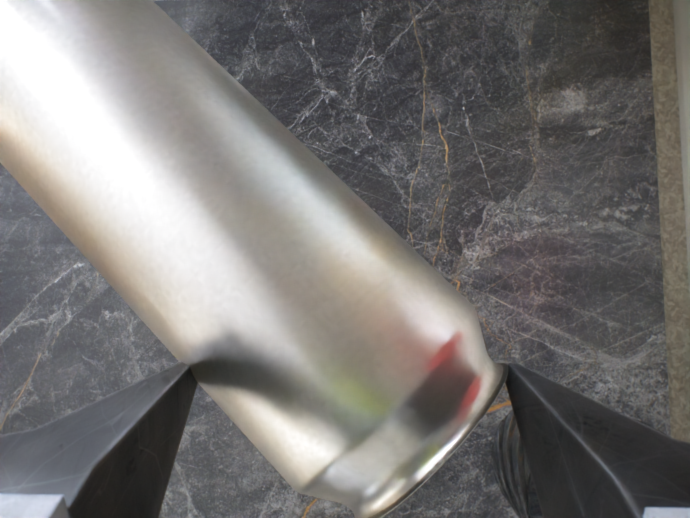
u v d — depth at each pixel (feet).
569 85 1.149
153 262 0.399
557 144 1.138
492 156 1.145
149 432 0.340
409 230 1.142
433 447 0.372
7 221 1.214
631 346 1.082
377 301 0.380
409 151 1.160
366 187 1.159
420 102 1.170
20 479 0.259
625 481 0.257
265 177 0.405
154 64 0.430
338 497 0.401
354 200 0.443
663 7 1.155
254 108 0.457
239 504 1.107
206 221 0.388
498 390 0.397
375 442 0.361
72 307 1.180
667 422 1.062
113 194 0.403
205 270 0.385
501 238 1.125
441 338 0.380
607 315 1.092
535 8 1.173
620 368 1.079
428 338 0.377
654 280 1.093
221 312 0.383
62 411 1.157
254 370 0.380
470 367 0.395
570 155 1.133
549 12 1.170
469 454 1.084
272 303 0.375
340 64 1.194
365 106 1.179
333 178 0.452
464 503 1.074
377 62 1.188
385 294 0.384
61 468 0.266
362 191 1.159
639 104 1.134
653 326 1.083
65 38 0.423
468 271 1.123
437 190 1.147
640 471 0.264
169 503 1.118
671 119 1.128
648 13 1.153
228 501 1.110
